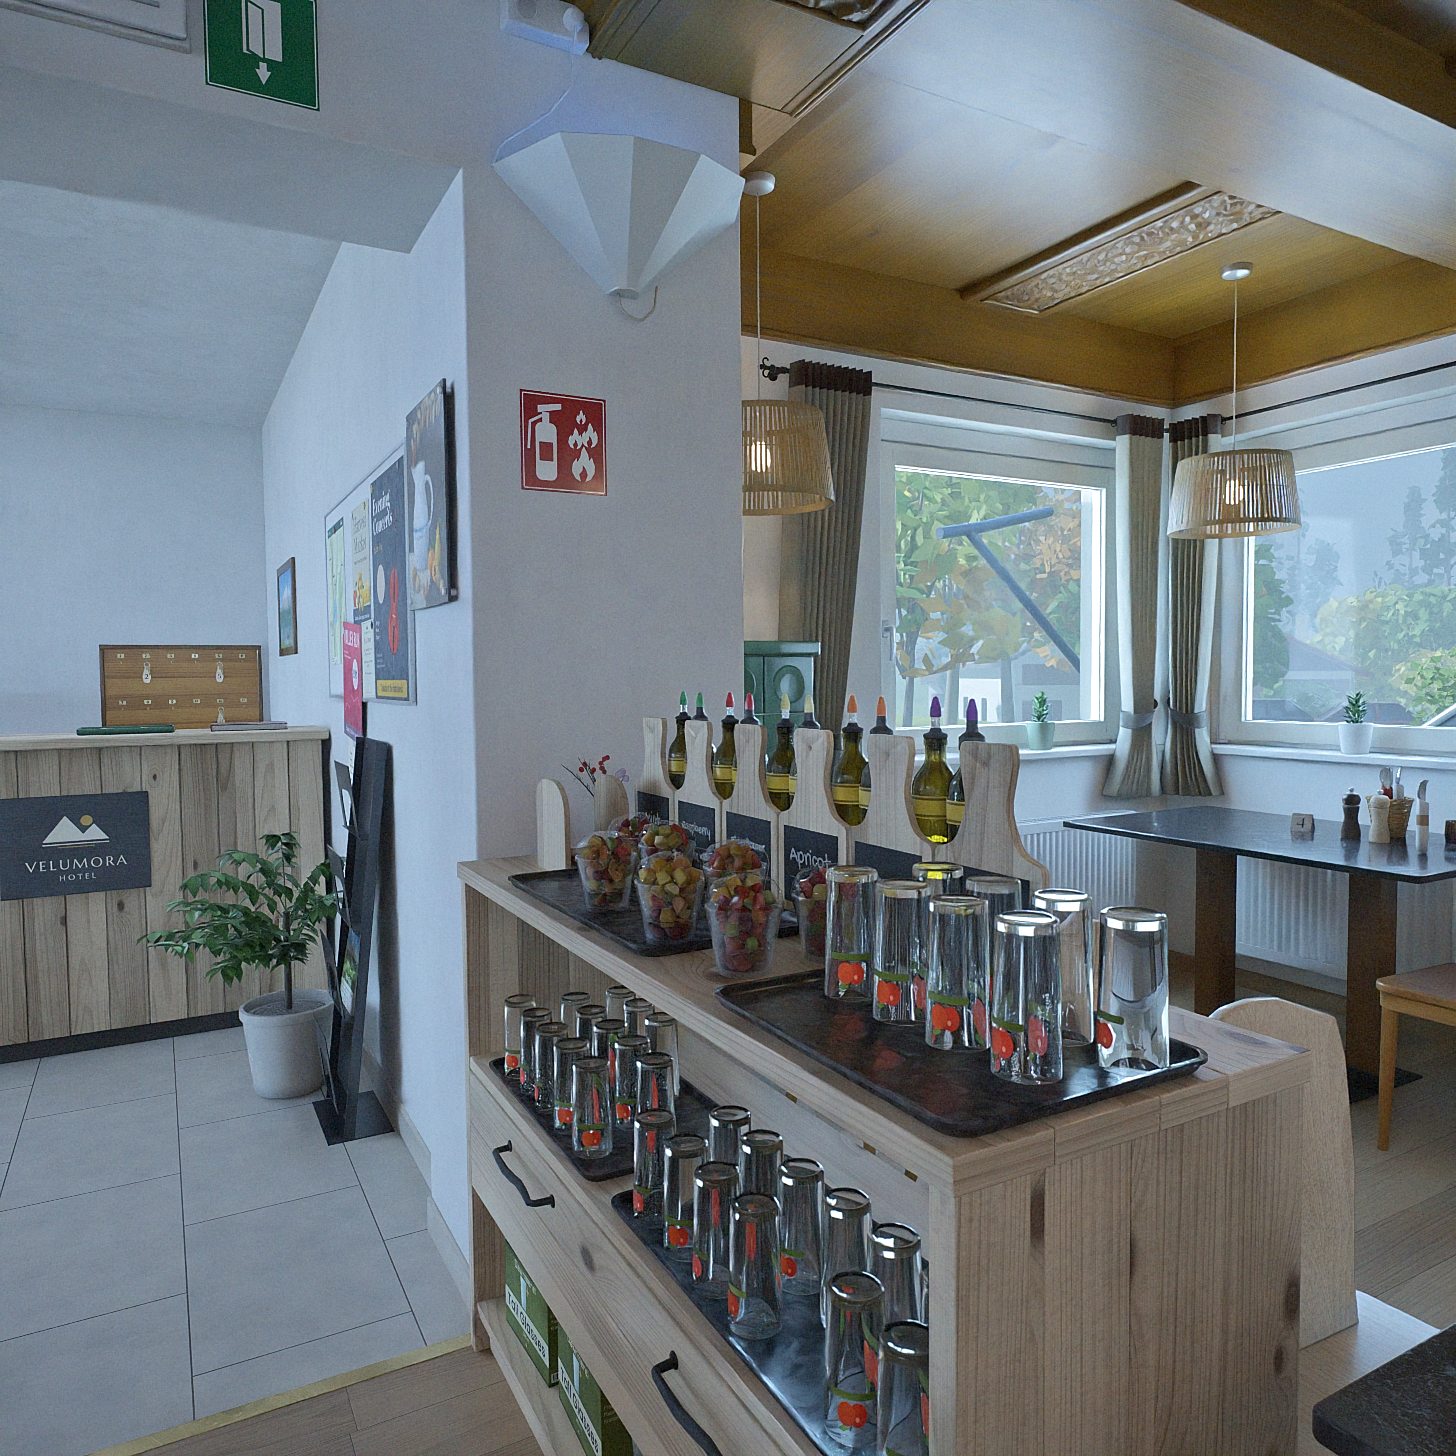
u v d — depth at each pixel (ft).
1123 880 13.825
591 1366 4.645
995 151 9.081
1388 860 9.469
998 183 9.677
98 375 15.651
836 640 11.444
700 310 7.097
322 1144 9.361
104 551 17.951
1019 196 9.946
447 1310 6.890
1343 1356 4.103
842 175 9.491
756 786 5.244
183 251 11.149
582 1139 4.975
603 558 6.821
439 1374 6.258
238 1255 7.572
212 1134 9.590
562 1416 5.450
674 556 7.071
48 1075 11.063
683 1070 6.110
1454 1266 7.280
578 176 6.159
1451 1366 2.611
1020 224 10.570
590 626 6.795
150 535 18.278
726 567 7.270
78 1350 6.516
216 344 14.257
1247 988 13.662
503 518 6.488
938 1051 3.084
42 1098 10.455
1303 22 6.922
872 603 12.074
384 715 9.759
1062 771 13.675
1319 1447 3.625
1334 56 7.099
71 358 14.813
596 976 6.759
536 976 6.560
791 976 3.739
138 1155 9.181
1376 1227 7.798
